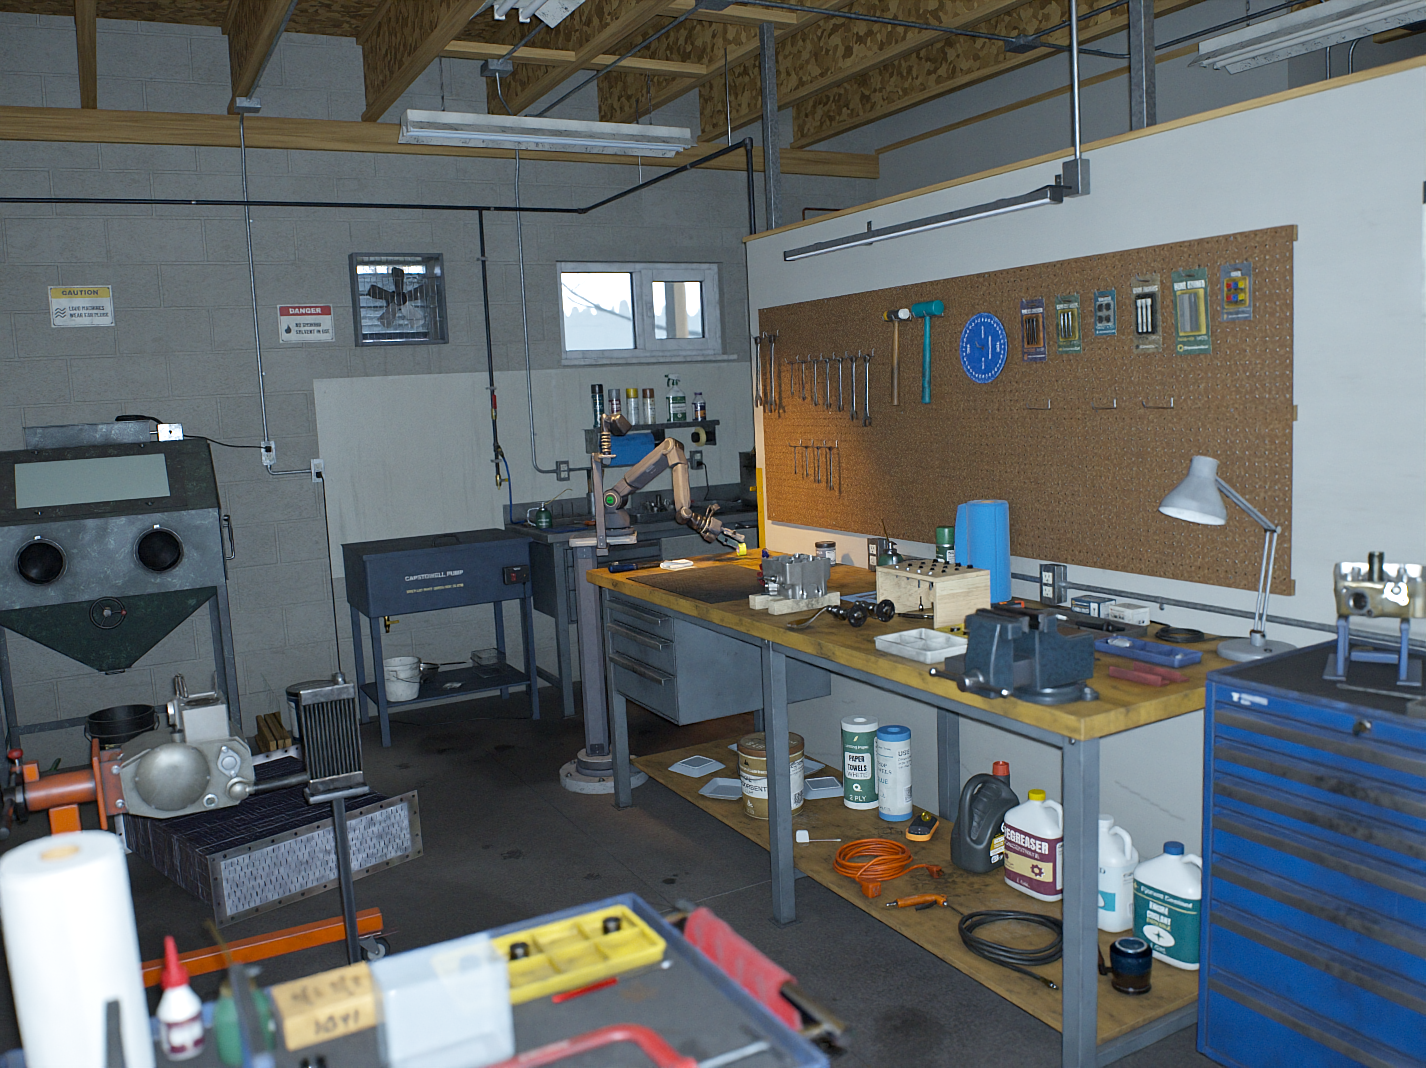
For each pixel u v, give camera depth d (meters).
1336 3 3.387
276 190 5.221
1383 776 1.859
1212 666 2.387
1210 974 2.213
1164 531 2.766
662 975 1.426
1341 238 2.308
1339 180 2.297
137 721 4.688
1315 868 1.988
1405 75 2.150
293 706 5.218
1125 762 2.977
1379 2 3.243
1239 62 3.859
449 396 5.698
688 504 4.147
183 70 4.982
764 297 4.324
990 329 3.189
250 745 5.233
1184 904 2.505
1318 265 2.360
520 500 5.925
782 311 4.183
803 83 5.335
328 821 3.600
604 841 3.919
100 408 4.946
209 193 5.083
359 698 5.511
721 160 6.278
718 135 6.073
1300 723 1.991
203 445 4.785
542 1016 1.341
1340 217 2.304
